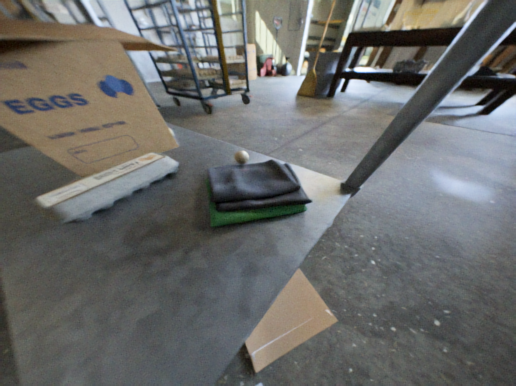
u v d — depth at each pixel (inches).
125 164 15.53
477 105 75.85
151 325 8.18
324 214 13.76
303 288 17.52
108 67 14.12
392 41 64.85
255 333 14.69
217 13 47.54
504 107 74.06
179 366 7.11
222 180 15.62
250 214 12.88
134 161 15.96
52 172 18.62
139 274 10.06
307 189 16.26
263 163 19.48
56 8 87.98
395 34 63.17
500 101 60.55
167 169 16.85
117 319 8.36
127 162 15.82
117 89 15.35
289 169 17.23
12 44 10.50
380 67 132.85
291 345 14.13
